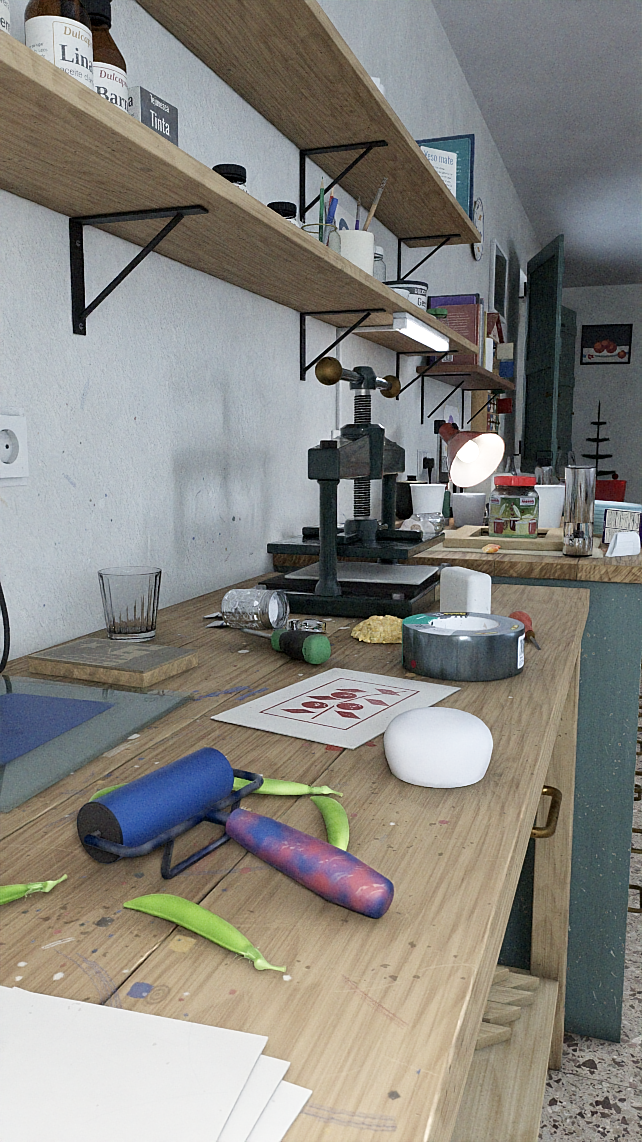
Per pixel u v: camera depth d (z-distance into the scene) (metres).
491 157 3.954
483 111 3.641
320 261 1.309
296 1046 0.350
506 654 0.903
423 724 0.625
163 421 1.303
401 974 0.398
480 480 2.500
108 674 0.887
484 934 0.431
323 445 1.220
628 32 2.947
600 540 1.884
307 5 1.185
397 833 0.543
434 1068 0.338
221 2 1.177
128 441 1.215
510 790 0.612
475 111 3.534
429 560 1.603
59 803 0.591
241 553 1.590
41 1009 0.367
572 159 4.244
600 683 1.542
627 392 7.583
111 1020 0.360
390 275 2.449
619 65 3.201
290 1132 0.306
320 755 0.682
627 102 3.543
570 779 1.470
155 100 1.008
